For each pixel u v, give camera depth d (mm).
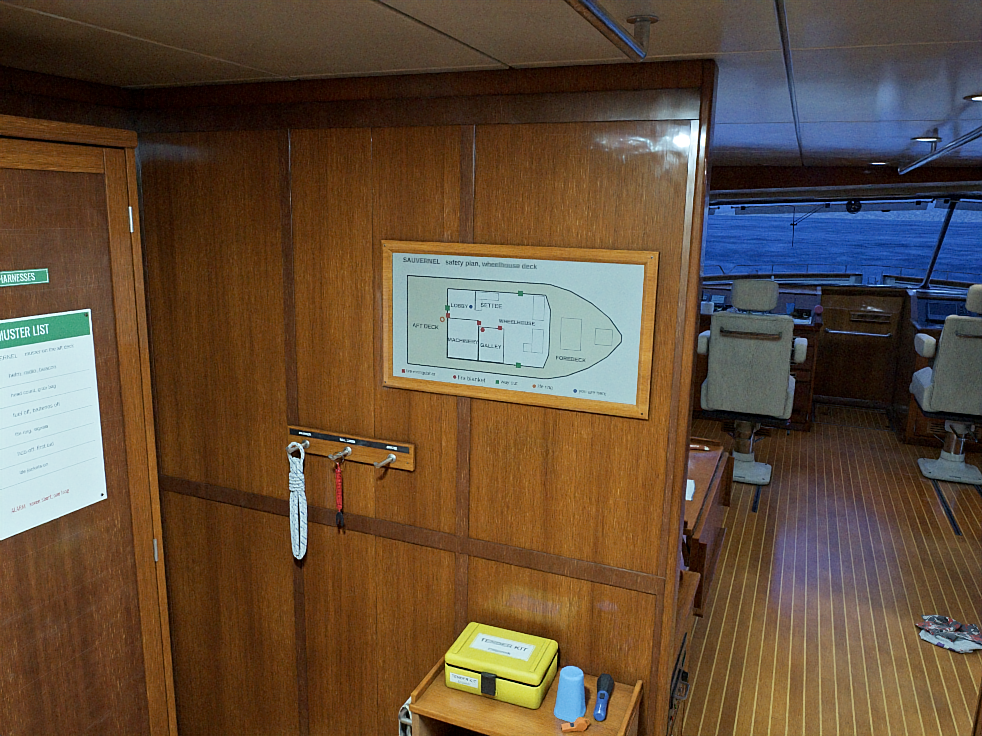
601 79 1519
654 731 1728
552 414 1692
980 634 3182
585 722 1574
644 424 1614
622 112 1510
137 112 1994
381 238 1781
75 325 1413
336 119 1765
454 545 1849
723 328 4589
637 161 1521
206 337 2046
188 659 2309
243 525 2118
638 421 1618
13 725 1374
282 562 2086
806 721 2635
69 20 1238
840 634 3193
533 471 1736
